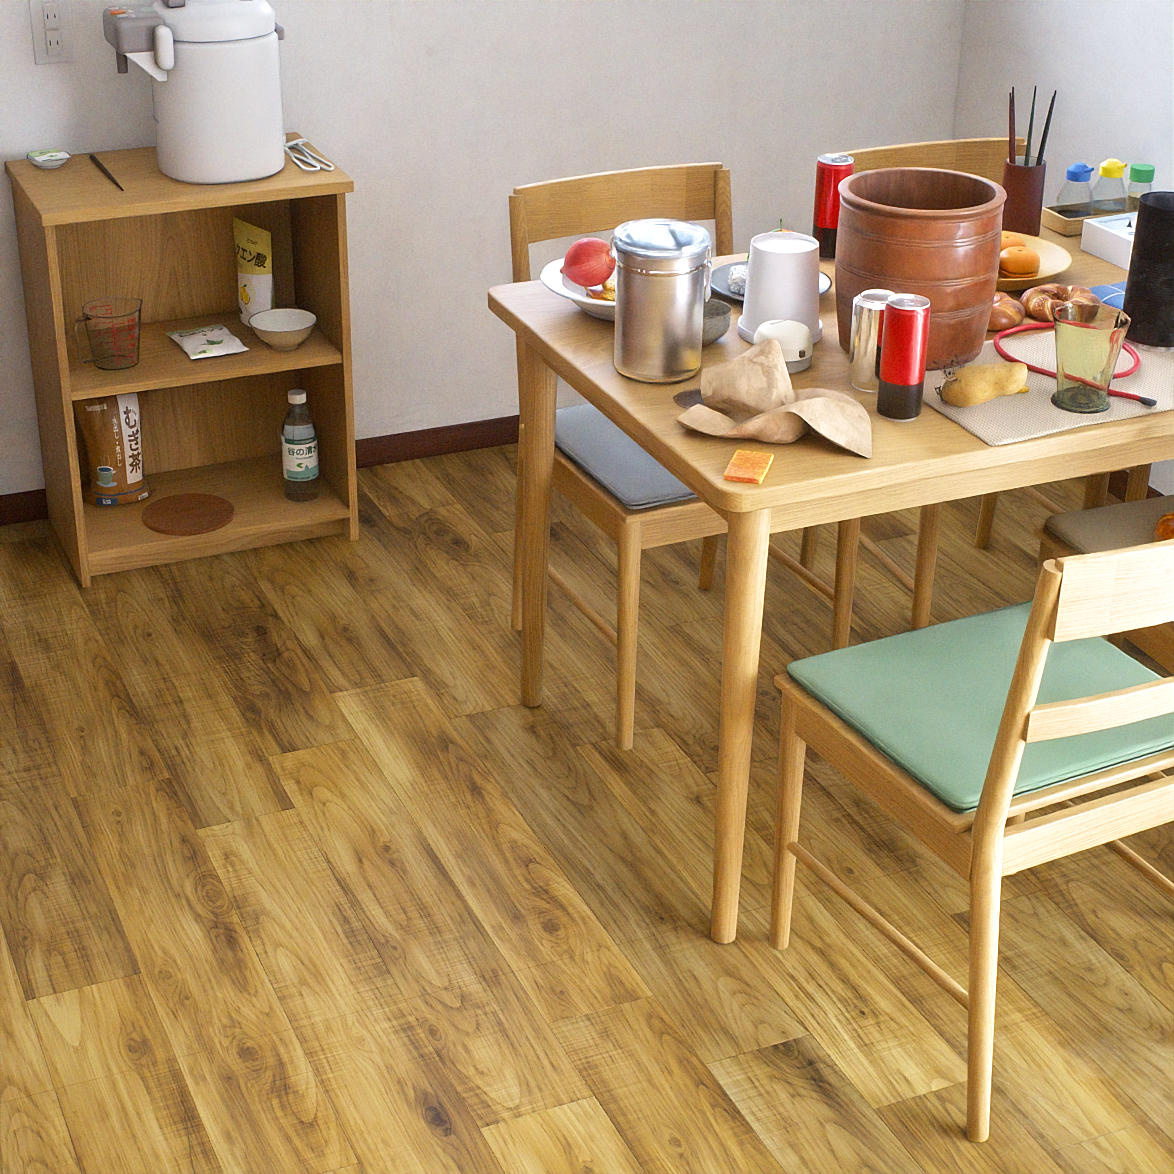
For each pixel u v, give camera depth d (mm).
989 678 2617
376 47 3890
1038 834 2406
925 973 2805
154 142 3798
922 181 2911
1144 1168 2478
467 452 4323
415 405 4244
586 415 3367
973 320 2814
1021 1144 2512
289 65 3838
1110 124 3990
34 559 3863
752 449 2600
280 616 3678
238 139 3545
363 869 3002
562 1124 2534
